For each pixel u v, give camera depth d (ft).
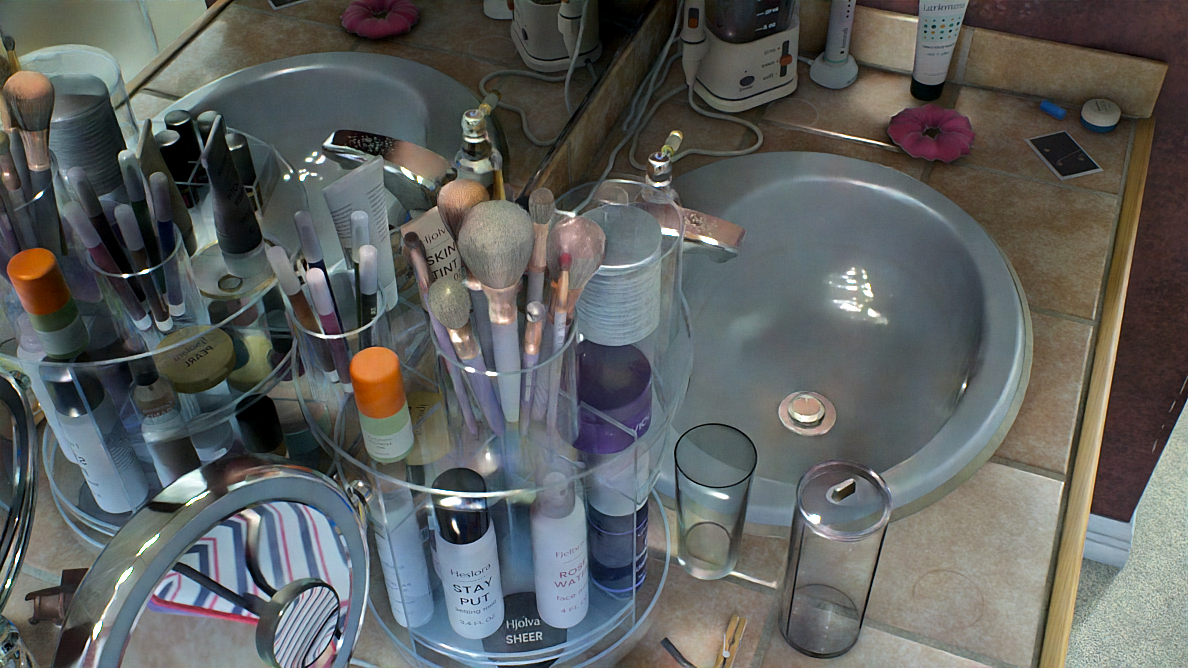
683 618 3.505
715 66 4.954
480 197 2.501
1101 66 4.893
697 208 4.597
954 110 4.937
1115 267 4.408
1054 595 3.523
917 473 3.759
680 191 4.662
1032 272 4.410
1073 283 4.369
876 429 4.481
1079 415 3.976
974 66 5.091
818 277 4.875
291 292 2.644
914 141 4.816
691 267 4.479
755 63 4.929
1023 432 3.928
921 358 4.615
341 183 2.778
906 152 4.884
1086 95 4.997
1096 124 4.890
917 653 3.417
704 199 4.630
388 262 2.965
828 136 4.963
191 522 2.212
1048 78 5.008
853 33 5.193
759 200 4.686
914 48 5.136
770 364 4.711
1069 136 4.912
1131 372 5.886
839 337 4.783
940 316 4.609
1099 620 6.514
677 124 5.029
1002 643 3.434
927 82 5.027
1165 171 5.138
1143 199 5.260
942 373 4.489
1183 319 5.584
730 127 5.008
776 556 3.636
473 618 3.141
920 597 3.536
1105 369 4.088
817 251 4.861
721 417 4.523
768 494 3.718
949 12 4.855
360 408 2.622
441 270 2.849
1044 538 3.660
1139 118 4.975
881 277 4.806
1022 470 3.834
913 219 4.643
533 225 2.559
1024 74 5.034
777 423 4.537
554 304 2.520
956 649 3.429
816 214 4.788
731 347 4.715
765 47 4.902
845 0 4.931
